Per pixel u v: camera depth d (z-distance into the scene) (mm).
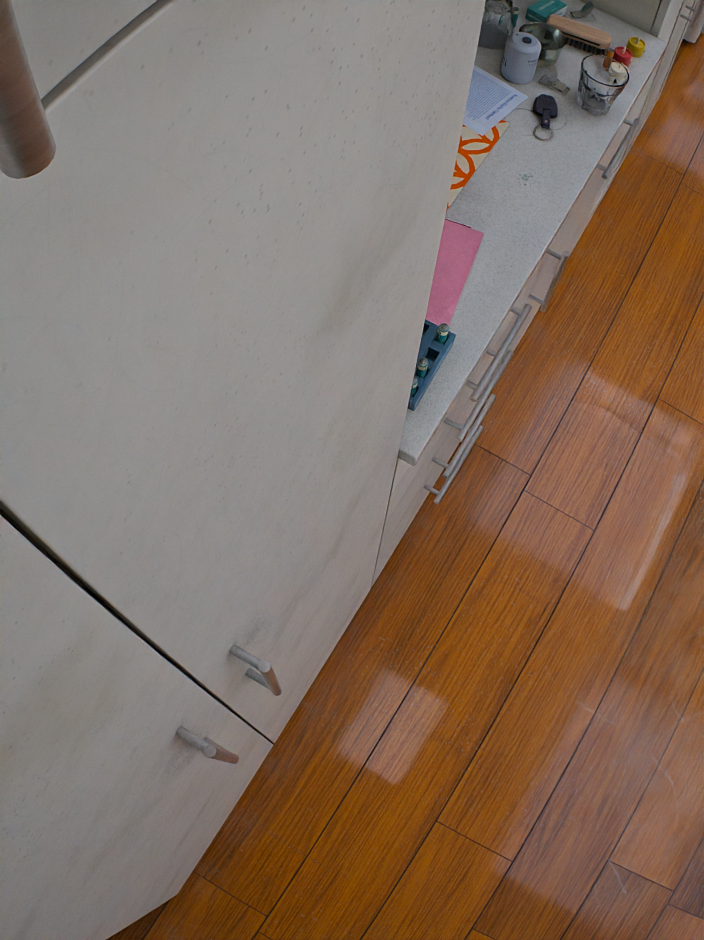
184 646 611
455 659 1871
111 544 387
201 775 1019
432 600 1919
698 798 1761
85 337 273
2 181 191
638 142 2464
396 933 1644
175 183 271
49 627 365
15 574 310
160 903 1390
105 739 540
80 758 507
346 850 1711
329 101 343
